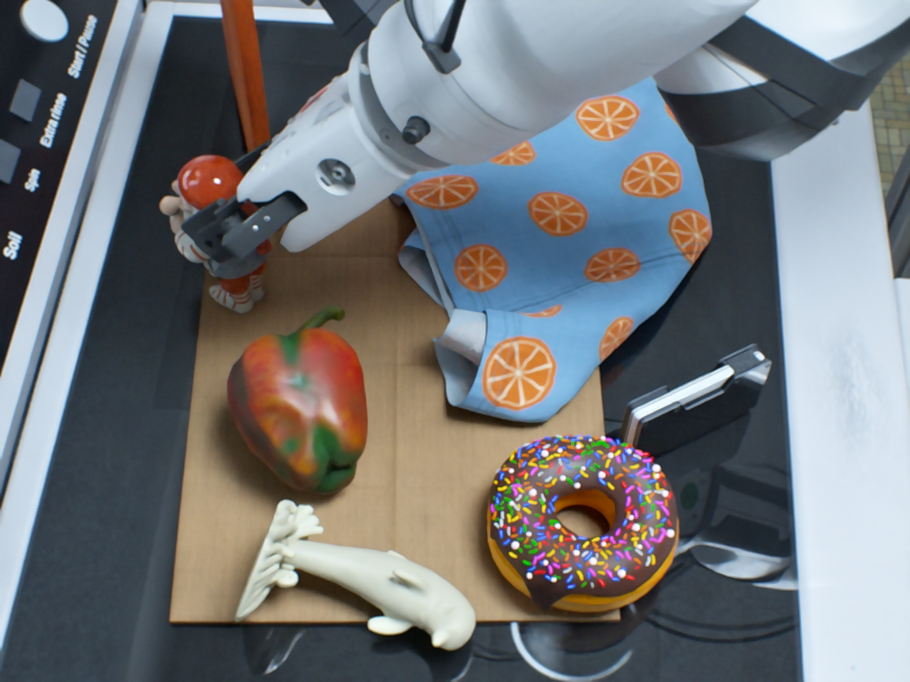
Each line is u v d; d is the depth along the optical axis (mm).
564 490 764
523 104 620
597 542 737
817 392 849
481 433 826
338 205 698
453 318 801
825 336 872
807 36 641
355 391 771
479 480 808
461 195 895
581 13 566
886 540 793
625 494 757
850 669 749
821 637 759
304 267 892
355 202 693
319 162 686
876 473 818
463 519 794
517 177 920
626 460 763
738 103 654
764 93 648
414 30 612
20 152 907
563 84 600
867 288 894
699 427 820
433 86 626
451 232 881
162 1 1034
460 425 828
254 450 768
